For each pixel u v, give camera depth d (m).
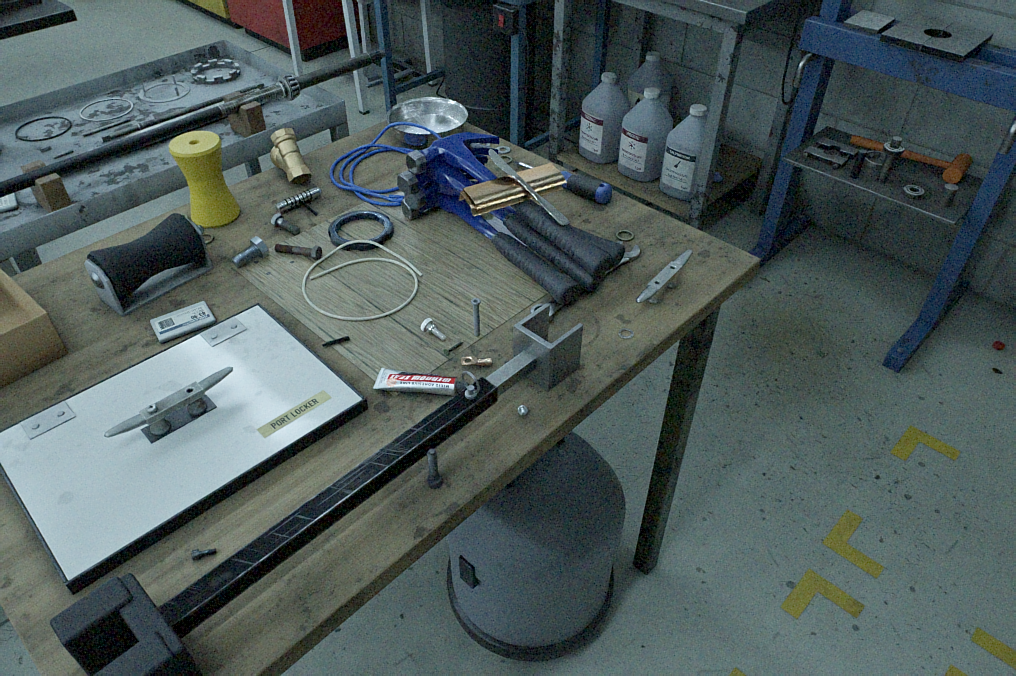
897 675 1.509
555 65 2.489
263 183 1.287
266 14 3.743
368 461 0.780
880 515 1.791
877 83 2.316
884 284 2.452
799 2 2.178
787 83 2.429
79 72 3.712
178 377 0.914
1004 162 1.884
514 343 0.921
